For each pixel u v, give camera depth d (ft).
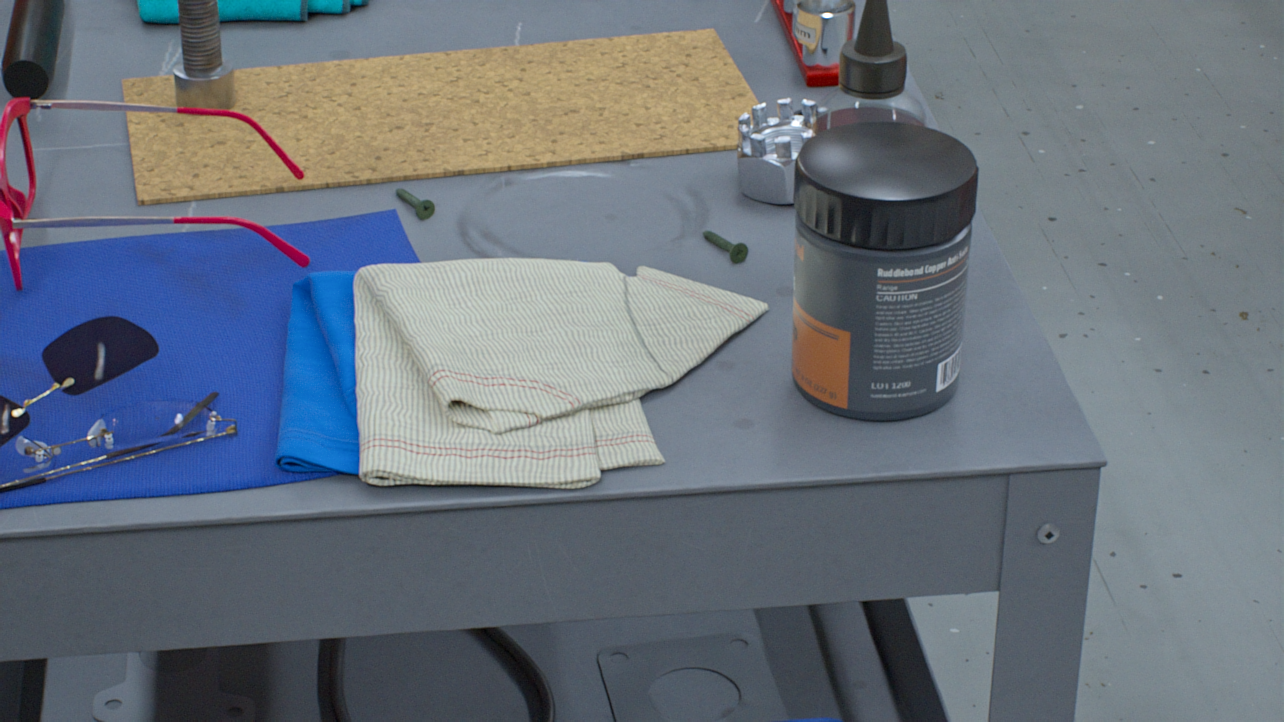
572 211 4.183
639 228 4.134
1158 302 9.720
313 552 3.506
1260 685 7.771
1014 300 3.942
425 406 3.596
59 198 4.216
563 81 4.576
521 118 4.449
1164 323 9.589
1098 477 3.590
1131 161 10.710
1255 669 7.837
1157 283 9.843
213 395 3.664
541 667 5.017
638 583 3.595
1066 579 3.671
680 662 5.025
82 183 4.261
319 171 4.278
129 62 4.661
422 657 5.042
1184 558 8.324
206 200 4.211
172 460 3.553
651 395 3.708
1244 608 8.098
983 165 10.676
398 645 5.074
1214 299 9.741
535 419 3.588
